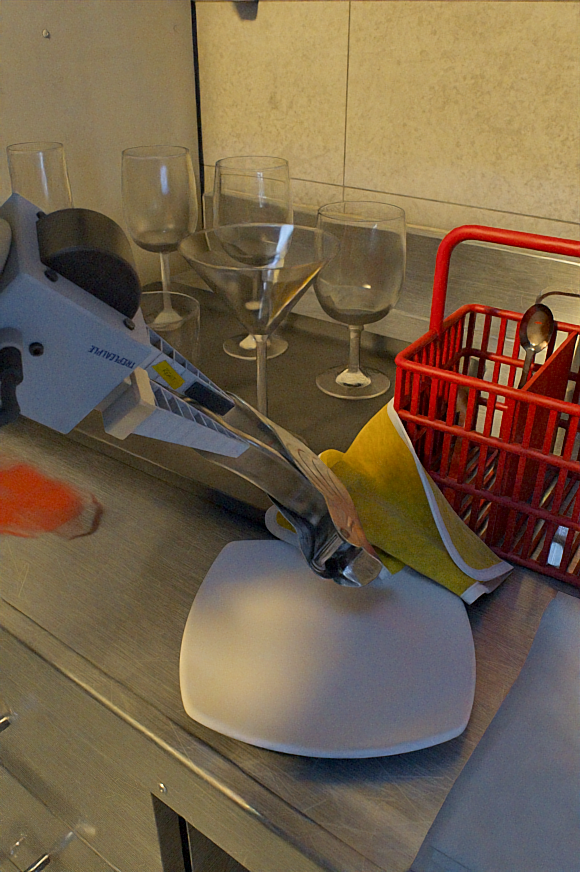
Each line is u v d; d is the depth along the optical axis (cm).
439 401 57.4
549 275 76.1
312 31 84.5
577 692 39.0
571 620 42.2
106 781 45.8
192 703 37.2
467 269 81.4
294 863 32.5
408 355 48.7
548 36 69.8
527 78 72.5
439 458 60.7
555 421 43.3
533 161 75.3
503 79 73.9
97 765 45.6
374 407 67.5
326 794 34.8
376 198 88.2
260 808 33.3
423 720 37.0
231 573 46.7
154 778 38.3
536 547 50.7
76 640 43.3
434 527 50.5
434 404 47.5
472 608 45.6
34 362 31.3
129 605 45.9
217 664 40.5
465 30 74.2
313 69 86.4
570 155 72.9
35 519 53.5
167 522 53.2
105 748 40.9
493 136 76.8
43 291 29.0
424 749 36.9
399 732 36.4
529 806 33.4
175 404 36.9
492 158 77.8
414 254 84.7
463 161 79.9
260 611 44.2
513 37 71.7
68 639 43.4
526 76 72.4
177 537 51.7
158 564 49.2
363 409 67.2
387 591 45.7
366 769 36.0
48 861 62.0
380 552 47.3
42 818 58.3
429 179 83.1
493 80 74.5
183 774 35.9
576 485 57.2
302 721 37.3
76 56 81.5
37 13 76.3
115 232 32.1
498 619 44.8
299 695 38.8
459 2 73.4
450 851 31.6
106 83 85.7
